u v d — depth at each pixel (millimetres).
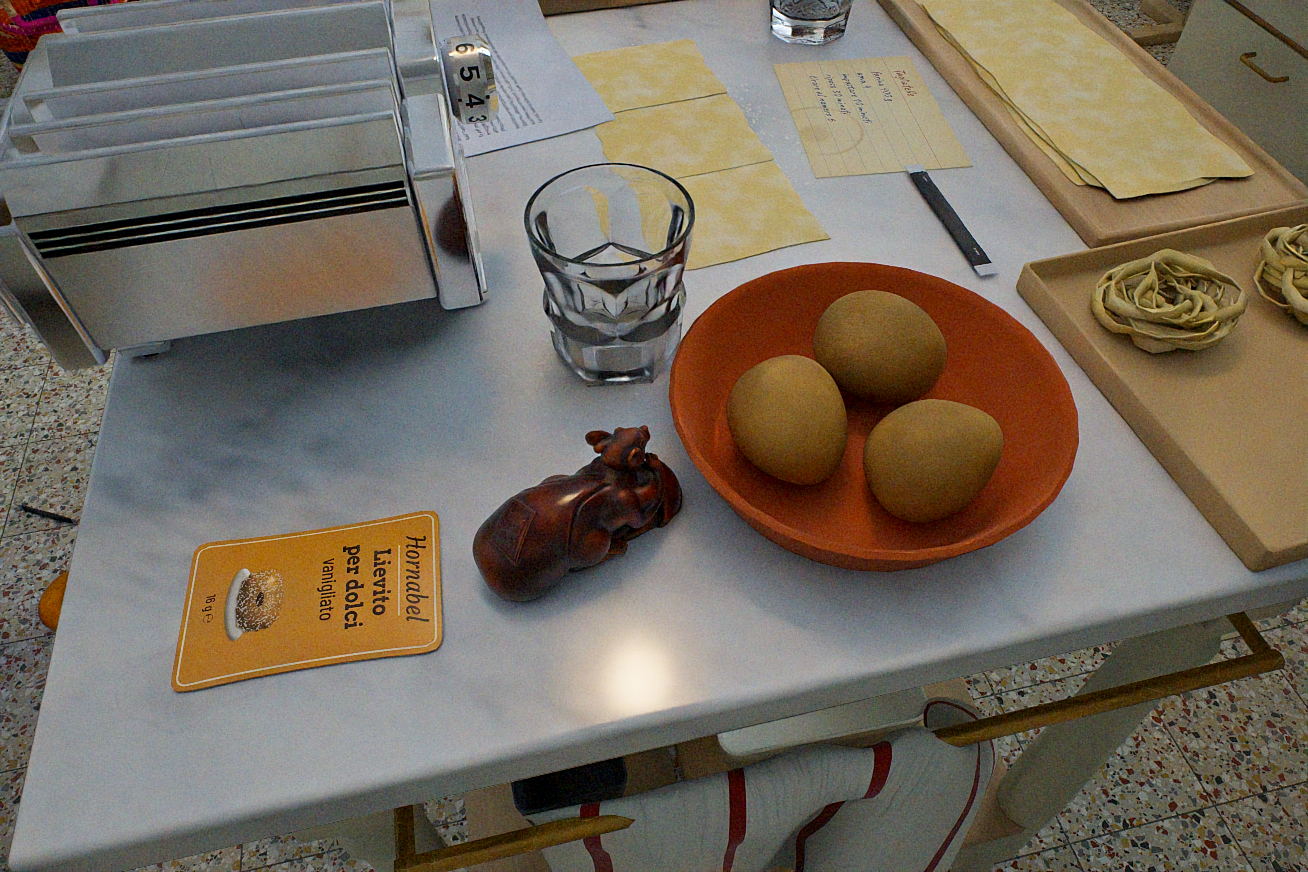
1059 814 1143
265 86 400
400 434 456
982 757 540
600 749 366
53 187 354
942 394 461
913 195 579
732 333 463
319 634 381
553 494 382
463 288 430
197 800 341
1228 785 1162
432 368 486
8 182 351
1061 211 561
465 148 618
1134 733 1208
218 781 346
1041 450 410
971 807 536
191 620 388
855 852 532
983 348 455
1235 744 1196
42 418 1599
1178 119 610
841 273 474
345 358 491
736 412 407
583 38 718
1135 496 425
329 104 384
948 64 661
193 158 360
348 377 482
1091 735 746
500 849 457
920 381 432
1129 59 673
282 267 399
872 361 425
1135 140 594
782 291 472
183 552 413
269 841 1136
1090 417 457
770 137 624
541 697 366
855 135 622
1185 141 593
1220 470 430
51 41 413
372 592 393
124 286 388
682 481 435
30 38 2046
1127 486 429
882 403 449
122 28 420
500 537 379
